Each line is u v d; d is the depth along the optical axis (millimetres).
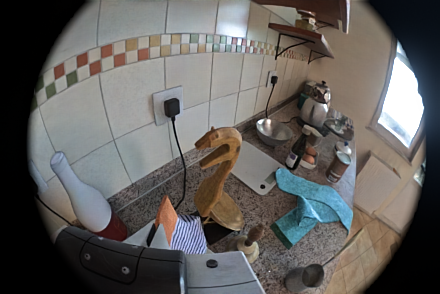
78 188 148
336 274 757
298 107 1062
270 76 686
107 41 168
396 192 872
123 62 220
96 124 231
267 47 563
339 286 634
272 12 461
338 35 882
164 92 327
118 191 340
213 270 59
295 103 1152
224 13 325
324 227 363
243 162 539
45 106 110
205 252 248
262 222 384
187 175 490
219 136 186
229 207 384
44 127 120
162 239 102
